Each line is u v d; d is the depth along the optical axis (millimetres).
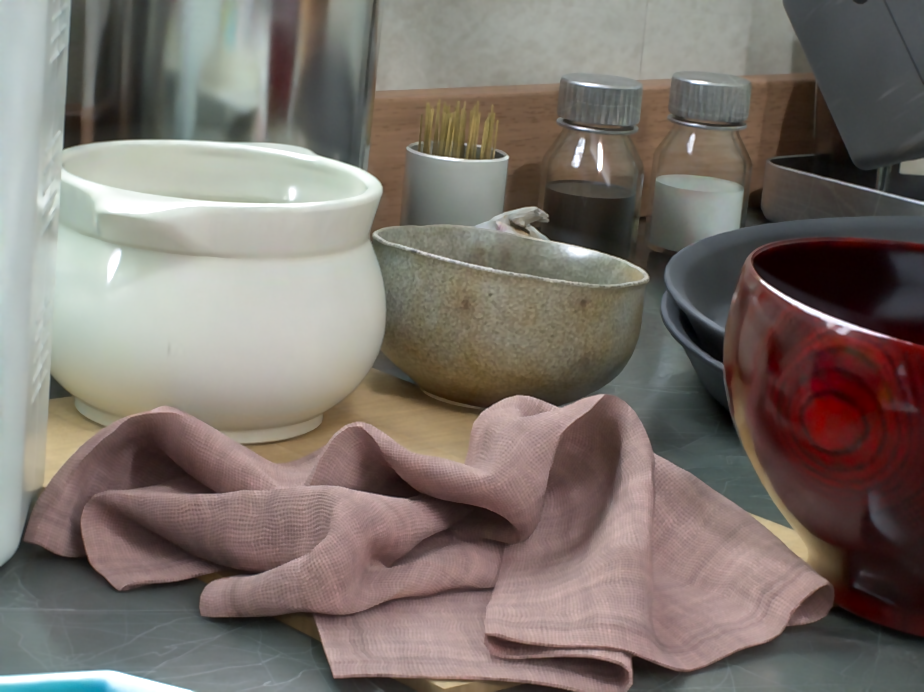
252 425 766
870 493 638
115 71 888
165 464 705
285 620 642
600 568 637
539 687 617
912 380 624
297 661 619
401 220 1021
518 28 1137
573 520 679
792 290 726
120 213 726
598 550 647
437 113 1013
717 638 648
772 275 715
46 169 650
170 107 879
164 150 826
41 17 625
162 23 874
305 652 625
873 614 673
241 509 651
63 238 765
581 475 691
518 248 891
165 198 738
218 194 832
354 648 615
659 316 1001
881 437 630
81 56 990
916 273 743
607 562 637
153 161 825
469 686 605
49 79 644
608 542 646
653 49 1195
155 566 663
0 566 664
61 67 669
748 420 666
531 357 810
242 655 619
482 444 671
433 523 665
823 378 637
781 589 660
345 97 898
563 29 1155
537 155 1134
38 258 651
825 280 733
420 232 879
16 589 649
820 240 727
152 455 699
